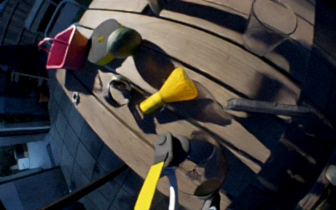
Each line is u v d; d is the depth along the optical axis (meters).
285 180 0.639
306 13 0.146
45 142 1.951
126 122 0.280
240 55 0.208
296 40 0.164
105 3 0.362
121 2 0.328
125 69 0.291
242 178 0.190
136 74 0.279
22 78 1.918
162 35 0.265
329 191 0.345
